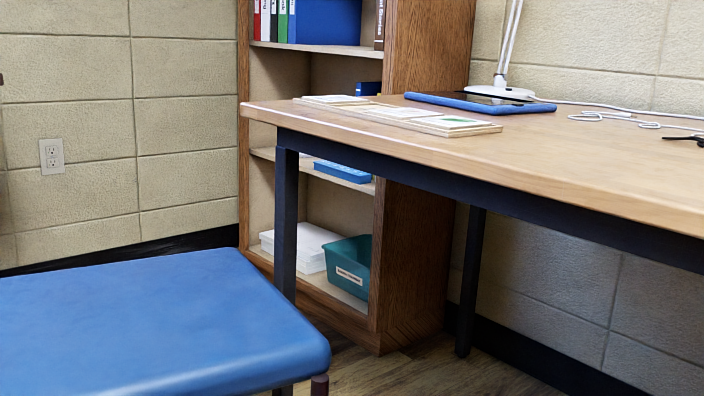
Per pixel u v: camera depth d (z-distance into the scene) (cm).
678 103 126.2
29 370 74.9
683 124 111.7
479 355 172.6
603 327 146.5
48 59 183.2
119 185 207.4
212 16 215.3
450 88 161.3
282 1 179.3
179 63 211.3
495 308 170.5
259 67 201.7
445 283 181.5
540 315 159.5
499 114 110.4
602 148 82.6
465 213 173.6
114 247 211.5
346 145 97.7
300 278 191.8
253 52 198.8
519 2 141.7
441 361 168.4
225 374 78.4
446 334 183.6
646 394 140.4
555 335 157.0
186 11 208.5
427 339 180.1
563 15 142.4
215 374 77.9
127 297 95.6
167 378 75.4
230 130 231.4
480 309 174.6
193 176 225.5
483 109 111.3
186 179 223.9
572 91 143.5
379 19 158.3
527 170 67.4
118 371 75.6
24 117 182.6
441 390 154.8
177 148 218.5
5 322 86.0
